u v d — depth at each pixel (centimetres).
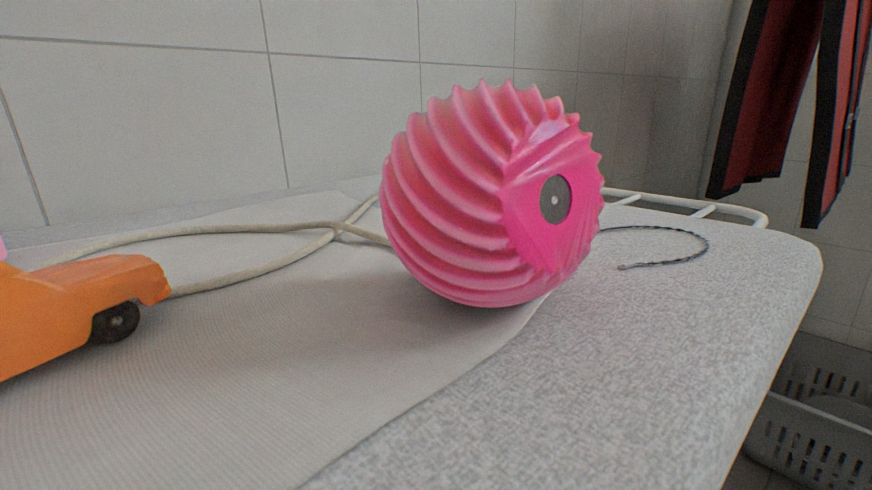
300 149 46.3
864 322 127.4
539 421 9.9
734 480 106.9
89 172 34.4
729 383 11.3
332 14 45.3
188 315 15.2
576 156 12.8
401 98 54.0
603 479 8.4
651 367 11.8
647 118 107.5
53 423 10.1
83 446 9.4
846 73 71.4
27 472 8.7
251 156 42.9
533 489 8.2
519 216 11.5
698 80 126.7
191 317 15.0
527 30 67.8
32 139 31.7
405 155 12.6
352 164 51.2
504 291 12.9
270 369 12.0
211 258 20.9
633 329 13.7
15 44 30.0
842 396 121.9
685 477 8.6
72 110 32.9
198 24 37.2
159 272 14.3
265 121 43.0
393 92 52.9
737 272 18.0
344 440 9.3
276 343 13.3
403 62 52.9
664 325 13.9
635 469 8.6
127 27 34.0
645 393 10.8
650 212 27.7
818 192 69.9
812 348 125.7
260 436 9.5
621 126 98.5
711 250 20.6
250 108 41.8
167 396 11.0
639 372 11.6
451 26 56.9
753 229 23.7
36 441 9.6
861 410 110.4
